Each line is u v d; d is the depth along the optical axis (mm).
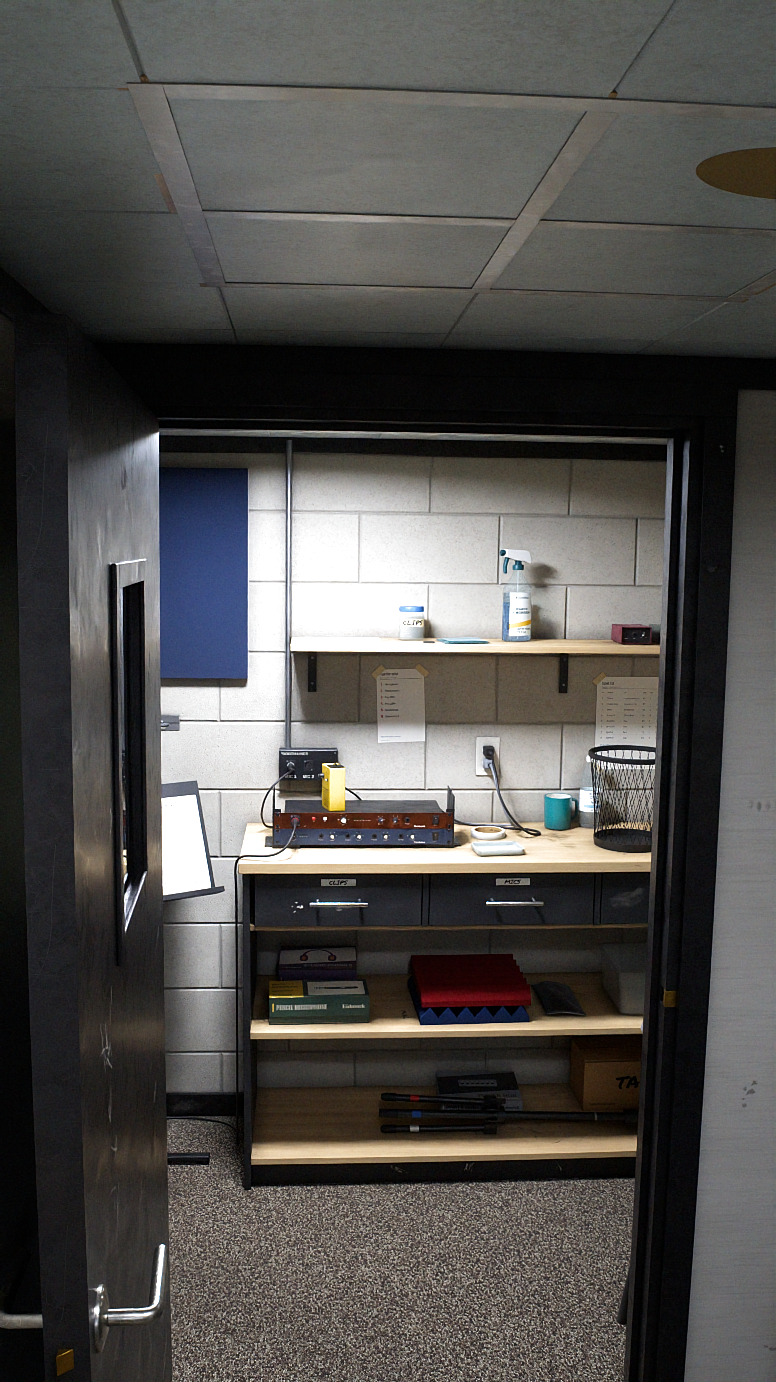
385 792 3567
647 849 3253
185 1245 2961
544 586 3520
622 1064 3512
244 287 1390
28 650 997
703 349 1787
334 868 3119
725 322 1566
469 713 3553
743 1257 2051
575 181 966
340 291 1415
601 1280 2834
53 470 981
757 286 1336
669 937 1971
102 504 1195
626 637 3371
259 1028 3210
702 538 1878
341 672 3516
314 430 1884
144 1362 1558
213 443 3408
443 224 1107
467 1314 2703
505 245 1176
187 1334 2616
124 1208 1360
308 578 3477
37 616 994
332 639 3364
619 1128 3414
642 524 3515
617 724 3582
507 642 3388
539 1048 3692
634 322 1582
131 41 702
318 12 657
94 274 1330
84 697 1080
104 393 1203
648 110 797
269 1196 3198
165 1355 1884
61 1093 1046
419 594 3502
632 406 1847
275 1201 3174
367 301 1472
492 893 3167
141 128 850
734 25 662
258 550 3459
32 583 991
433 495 3470
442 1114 3322
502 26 672
